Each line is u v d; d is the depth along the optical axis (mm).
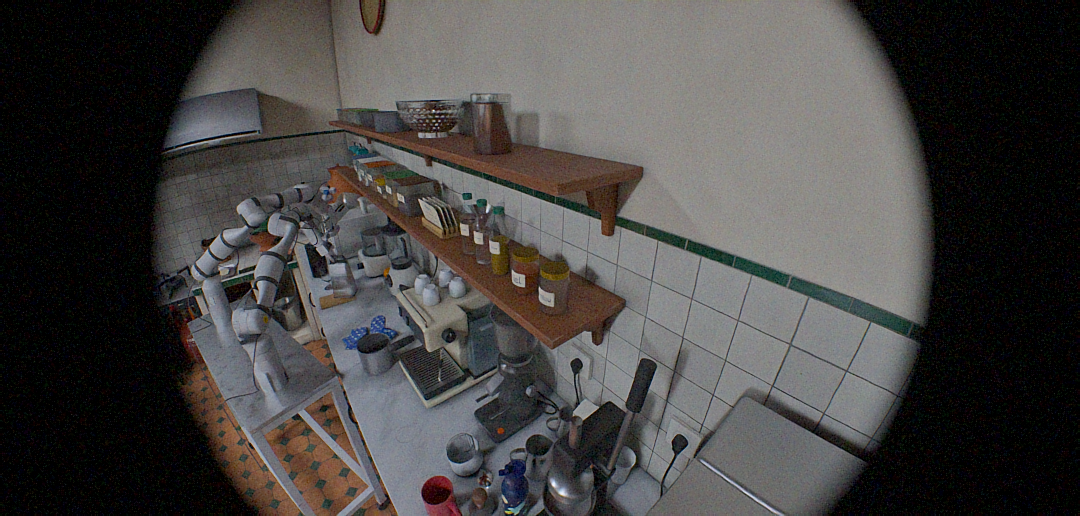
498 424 1074
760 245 575
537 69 893
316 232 1609
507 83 1006
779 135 509
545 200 1000
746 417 511
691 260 686
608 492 892
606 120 765
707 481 419
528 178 626
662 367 812
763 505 383
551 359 1194
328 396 2227
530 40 885
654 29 620
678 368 775
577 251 947
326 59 2673
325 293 1798
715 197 619
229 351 1281
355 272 2024
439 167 1524
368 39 1921
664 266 740
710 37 547
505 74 1002
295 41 2474
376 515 1541
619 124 741
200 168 2297
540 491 895
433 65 1344
